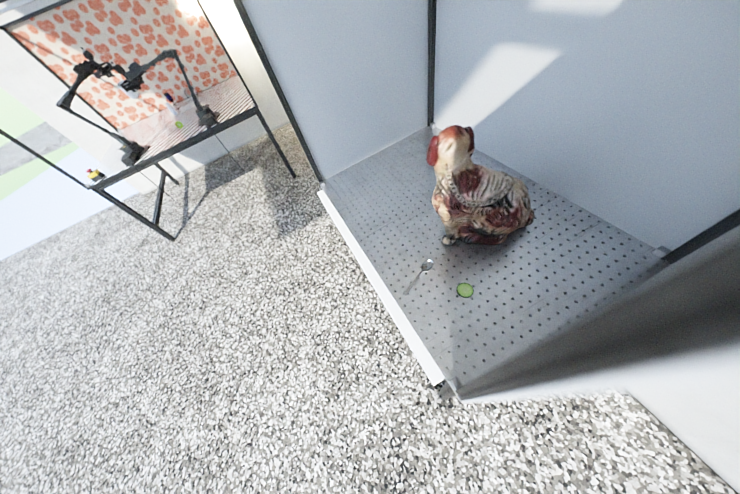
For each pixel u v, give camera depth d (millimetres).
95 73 1664
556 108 578
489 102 735
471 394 345
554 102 575
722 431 704
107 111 2320
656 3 377
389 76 833
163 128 2108
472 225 594
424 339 552
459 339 533
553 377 126
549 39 522
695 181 434
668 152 446
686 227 476
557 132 603
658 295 61
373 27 714
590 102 513
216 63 2428
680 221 479
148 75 2276
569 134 581
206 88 2526
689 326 60
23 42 1862
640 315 68
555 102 573
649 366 74
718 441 729
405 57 813
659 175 473
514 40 586
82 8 1874
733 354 54
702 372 61
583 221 620
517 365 158
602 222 606
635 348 75
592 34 458
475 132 847
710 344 57
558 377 121
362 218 825
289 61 681
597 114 513
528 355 138
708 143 399
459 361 509
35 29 1846
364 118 899
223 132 2987
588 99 514
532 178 733
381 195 868
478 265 622
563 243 600
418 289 625
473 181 497
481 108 773
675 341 63
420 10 737
